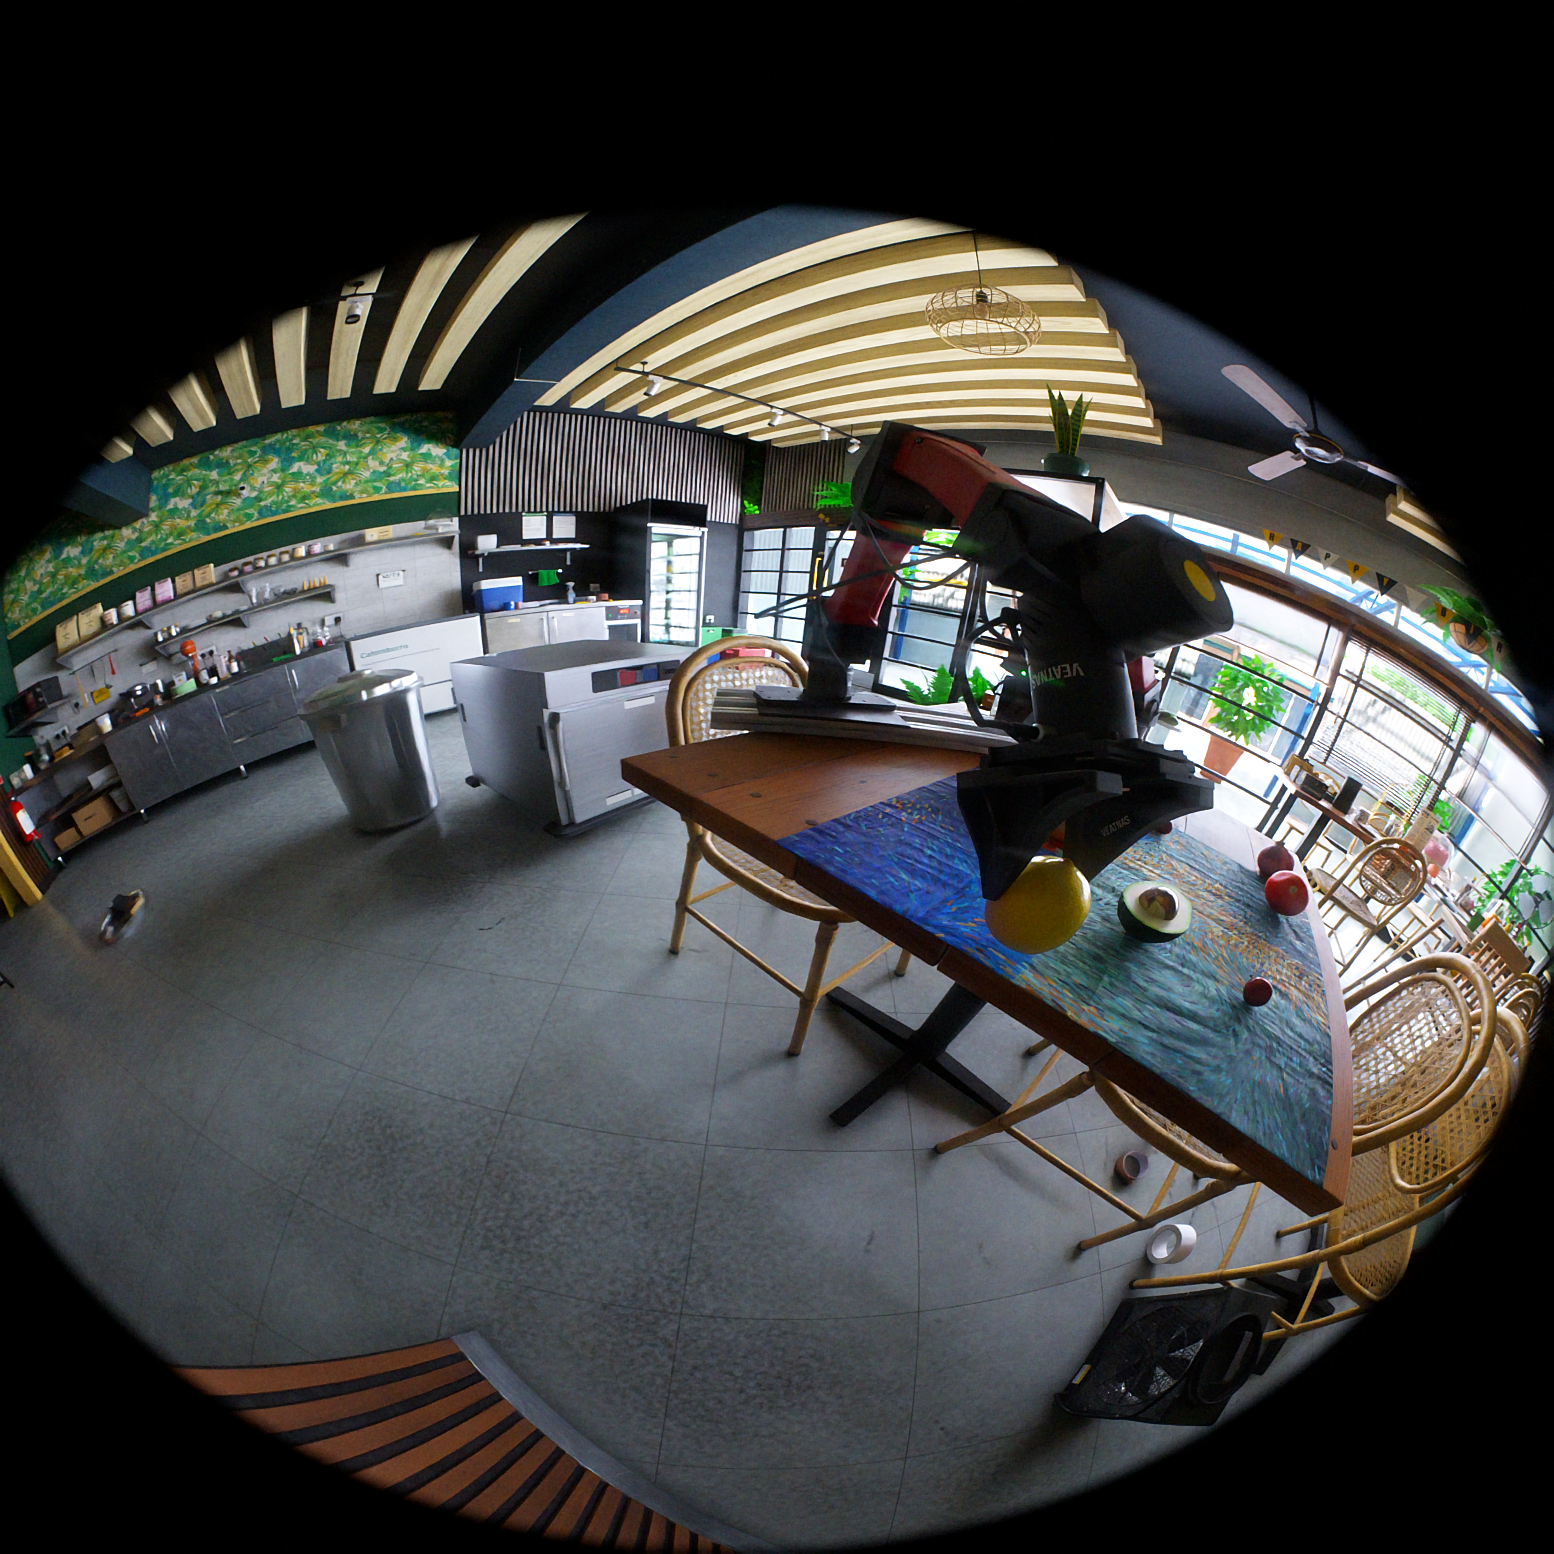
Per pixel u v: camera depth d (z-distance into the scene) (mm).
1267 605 1240
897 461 247
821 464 2908
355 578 2286
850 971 921
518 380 1042
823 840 375
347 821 1732
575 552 3310
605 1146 760
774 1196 691
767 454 3159
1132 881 354
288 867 1418
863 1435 223
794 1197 690
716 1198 684
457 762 2287
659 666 1379
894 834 390
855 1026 1043
